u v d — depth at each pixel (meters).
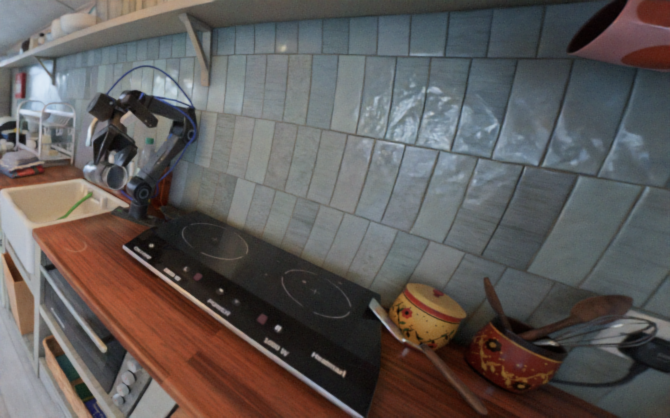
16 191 1.095
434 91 0.215
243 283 0.398
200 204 0.822
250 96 0.631
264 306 0.331
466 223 0.168
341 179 0.407
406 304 0.209
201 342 0.337
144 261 0.546
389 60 0.285
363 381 0.149
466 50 0.157
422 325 0.170
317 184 0.464
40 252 0.742
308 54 0.457
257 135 0.622
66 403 0.672
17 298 0.996
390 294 0.273
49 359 0.796
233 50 0.660
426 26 0.208
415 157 0.255
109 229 0.767
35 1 1.446
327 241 0.429
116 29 0.918
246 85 0.639
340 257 0.393
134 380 0.370
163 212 0.850
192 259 0.502
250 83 0.626
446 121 0.201
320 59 0.430
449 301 0.156
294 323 0.276
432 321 0.159
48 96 1.914
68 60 1.606
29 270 0.811
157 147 1.003
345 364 0.180
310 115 0.475
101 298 0.471
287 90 0.526
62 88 1.708
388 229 0.299
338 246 0.402
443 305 0.155
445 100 0.199
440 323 0.148
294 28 0.476
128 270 0.563
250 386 0.234
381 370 0.172
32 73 2.182
